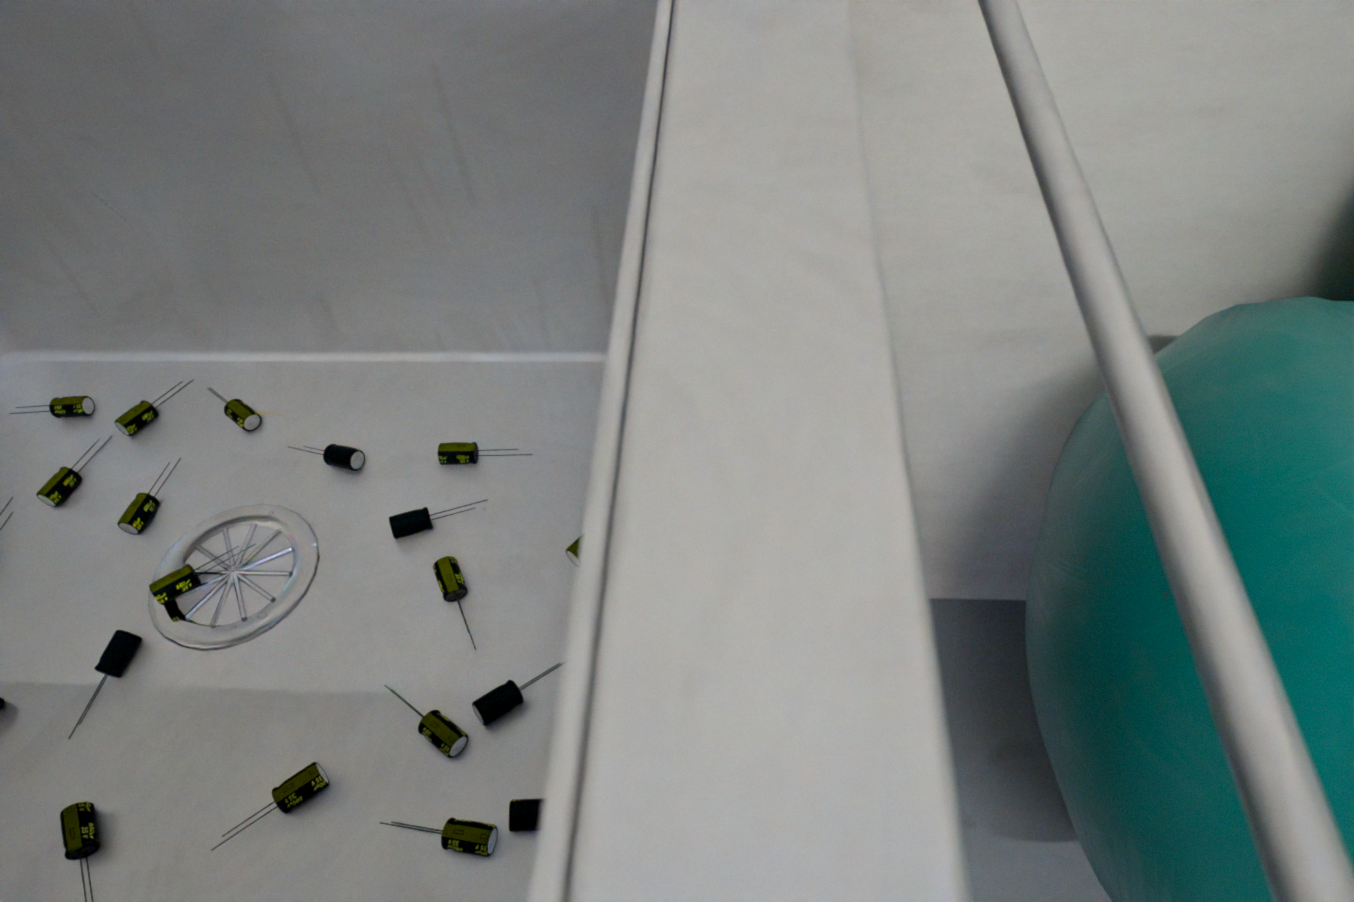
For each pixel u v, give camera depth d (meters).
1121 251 0.651
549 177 0.463
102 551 0.486
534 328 0.545
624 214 0.477
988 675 1.006
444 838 0.371
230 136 0.455
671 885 0.109
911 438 0.834
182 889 0.375
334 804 0.394
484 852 0.368
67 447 0.535
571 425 0.524
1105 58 0.539
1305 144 0.576
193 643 0.446
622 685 0.126
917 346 0.739
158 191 0.483
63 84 0.438
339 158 0.461
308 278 0.525
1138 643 0.476
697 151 0.206
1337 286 0.666
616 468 0.155
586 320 0.538
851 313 0.170
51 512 0.505
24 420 0.551
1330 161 0.585
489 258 0.506
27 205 0.495
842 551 0.137
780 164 0.201
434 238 0.497
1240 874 0.425
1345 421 0.420
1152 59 0.538
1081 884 0.868
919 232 0.647
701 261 0.182
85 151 0.466
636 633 0.130
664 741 0.120
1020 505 0.909
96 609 0.463
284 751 0.410
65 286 0.540
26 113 0.451
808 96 0.218
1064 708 0.558
